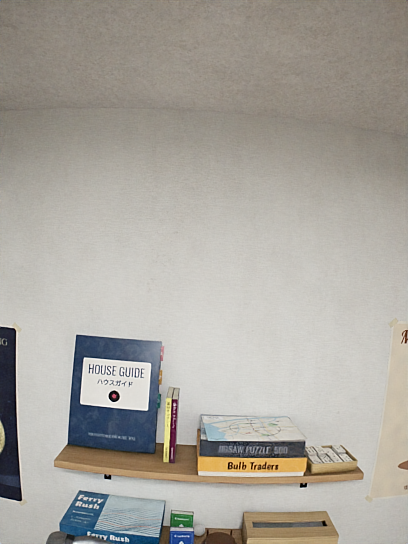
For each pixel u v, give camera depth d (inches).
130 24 26.62
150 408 38.82
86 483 41.27
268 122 42.55
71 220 41.97
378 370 42.07
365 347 42.11
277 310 42.06
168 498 41.37
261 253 42.18
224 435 35.20
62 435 41.37
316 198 42.42
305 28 25.76
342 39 26.42
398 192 42.60
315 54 29.11
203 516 41.37
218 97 38.92
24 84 35.89
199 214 42.18
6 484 41.03
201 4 24.05
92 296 41.81
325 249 42.30
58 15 25.03
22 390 41.43
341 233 42.37
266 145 42.48
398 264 42.39
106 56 31.32
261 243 42.21
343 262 42.30
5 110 42.07
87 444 37.58
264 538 35.01
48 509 41.09
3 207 41.89
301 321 42.07
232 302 42.01
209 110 42.29
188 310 41.93
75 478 41.26
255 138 42.48
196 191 42.24
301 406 41.85
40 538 40.95
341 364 42.03
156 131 42.34
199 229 42.15
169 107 42.00
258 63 31.61
